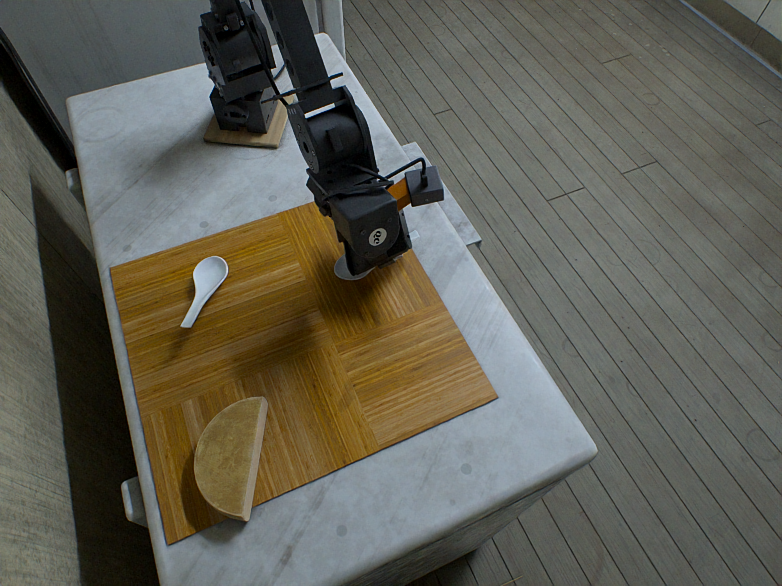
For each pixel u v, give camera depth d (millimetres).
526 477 623
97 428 919
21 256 875
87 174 874
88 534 748
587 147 2123
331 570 571
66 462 763
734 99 2282
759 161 2087
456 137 2150
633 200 1977
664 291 1766
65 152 1390
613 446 1494
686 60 2423
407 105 2252
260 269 773
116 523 852
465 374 688
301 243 799
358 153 600
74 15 1031
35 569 598
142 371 688
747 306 1737
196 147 909
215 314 734
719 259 1836
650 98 2283
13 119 1087
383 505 606
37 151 1163
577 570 1330
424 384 681
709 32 2536
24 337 779
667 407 1556
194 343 710
